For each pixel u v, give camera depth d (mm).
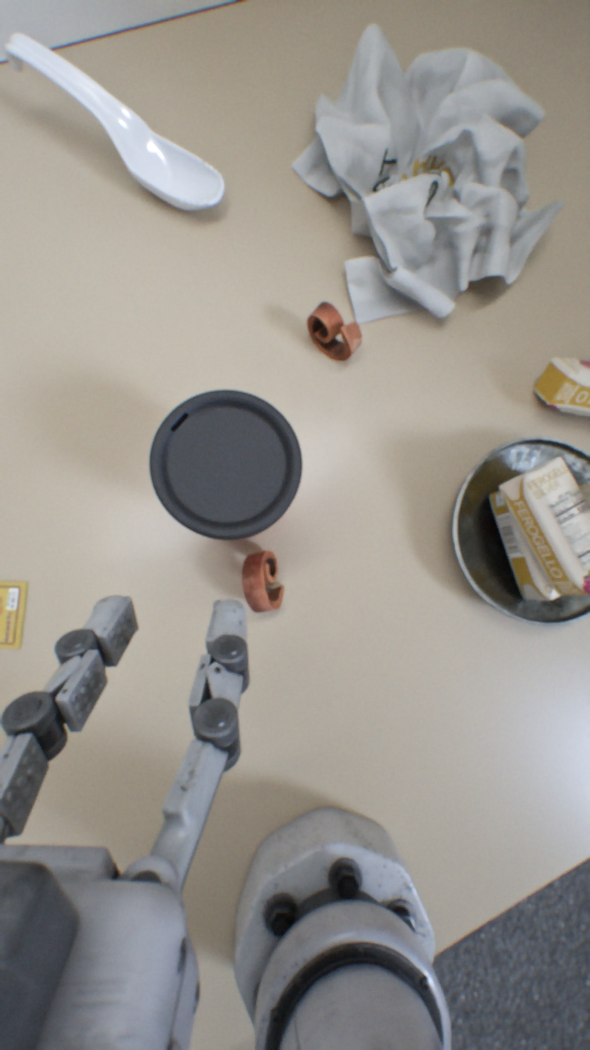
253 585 315
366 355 389
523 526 324
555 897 1089
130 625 159
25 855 80
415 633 369
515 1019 1050
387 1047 201
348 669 360
